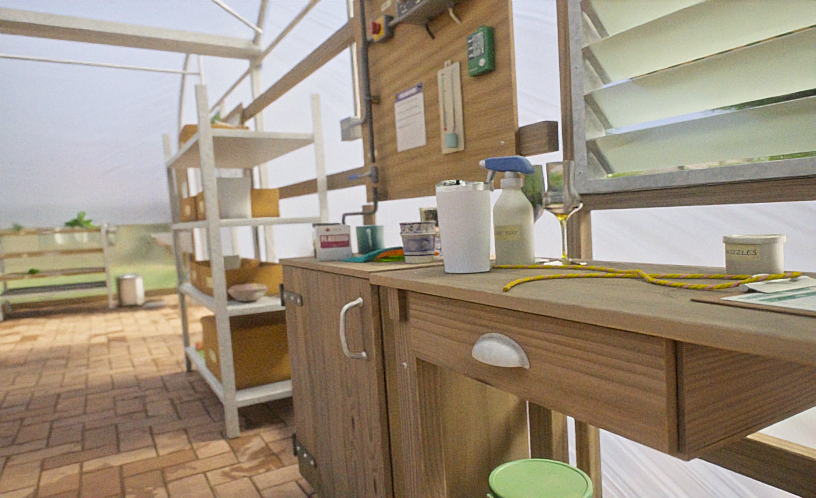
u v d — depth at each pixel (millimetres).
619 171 1074
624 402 520
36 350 3583
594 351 546
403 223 1100
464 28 1288
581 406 568
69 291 5097
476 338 718
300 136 2040
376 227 1473
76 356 3355
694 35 891
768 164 785
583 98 1063
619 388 523
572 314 540
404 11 1367
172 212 2824
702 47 899
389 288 904
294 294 1384
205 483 1615
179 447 1888
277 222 2006
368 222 1841
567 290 633
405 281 829
